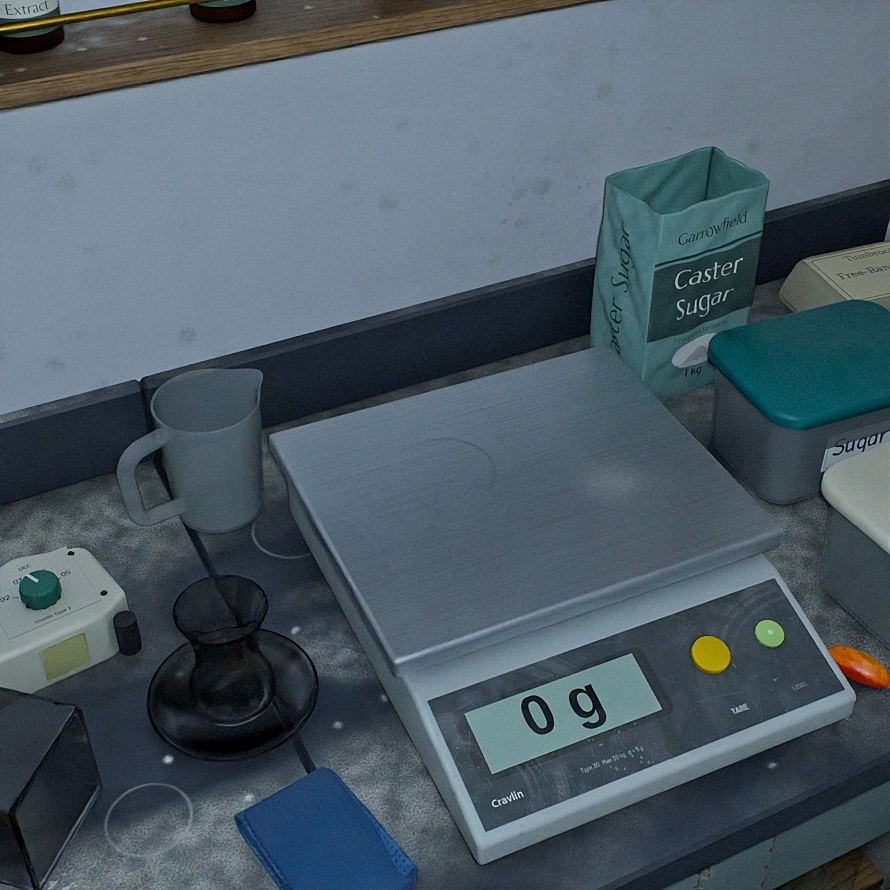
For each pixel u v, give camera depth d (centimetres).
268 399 105.3
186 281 97.6
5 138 85.2
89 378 98.6
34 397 97.3
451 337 110.5
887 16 114.8
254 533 97.4
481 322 111.1
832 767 81.2
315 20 81.8
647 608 83.2
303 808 76.3
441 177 102.8
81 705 84.5
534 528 85.5
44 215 89.5
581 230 112.8
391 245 104.4
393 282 106.6
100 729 83.0
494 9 85.4
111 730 83.0
